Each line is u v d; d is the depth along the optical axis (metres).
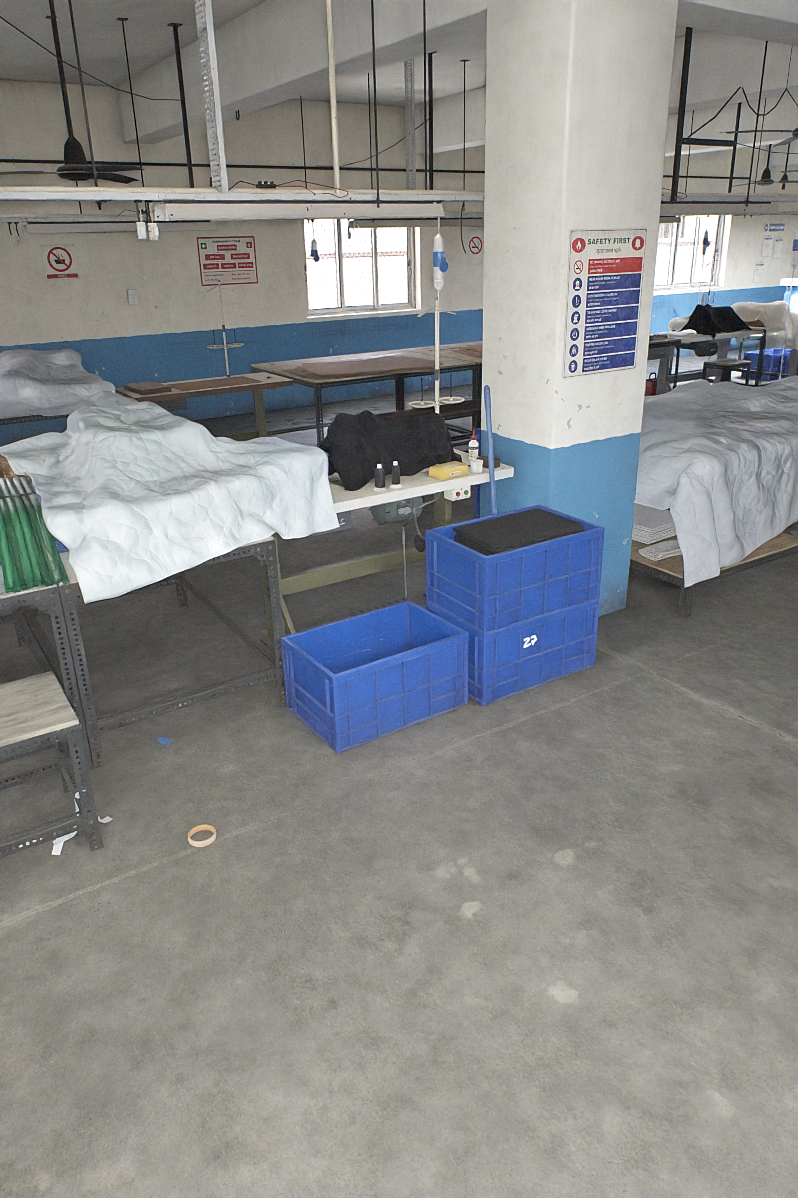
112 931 2.276
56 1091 1.848
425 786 2.847
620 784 2.832
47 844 2.615
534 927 2.255
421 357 7.352
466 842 2.578
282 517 3.175
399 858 2.519
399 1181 1.655
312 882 2.433
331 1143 1.728
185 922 2.301
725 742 3.051
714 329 8.523
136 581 2.828
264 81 5.222
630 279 3.510
